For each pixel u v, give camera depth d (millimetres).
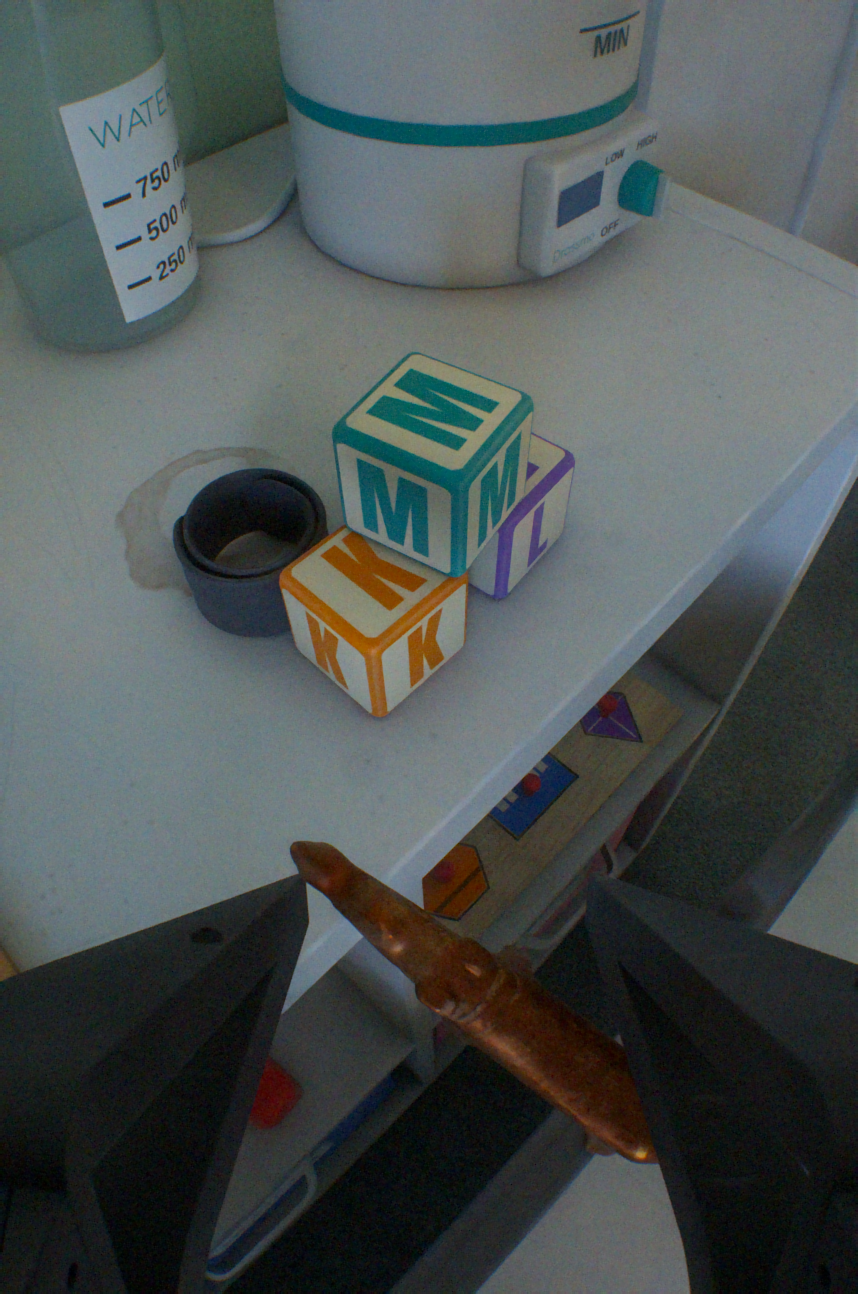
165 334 362
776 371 342
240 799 239
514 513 245
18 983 83
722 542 290
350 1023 537
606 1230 283
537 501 251
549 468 254
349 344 353
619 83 321
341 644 229
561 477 257
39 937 216
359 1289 737
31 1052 68
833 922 345
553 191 326
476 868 585
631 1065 114
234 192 434
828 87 719
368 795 239
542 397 332
